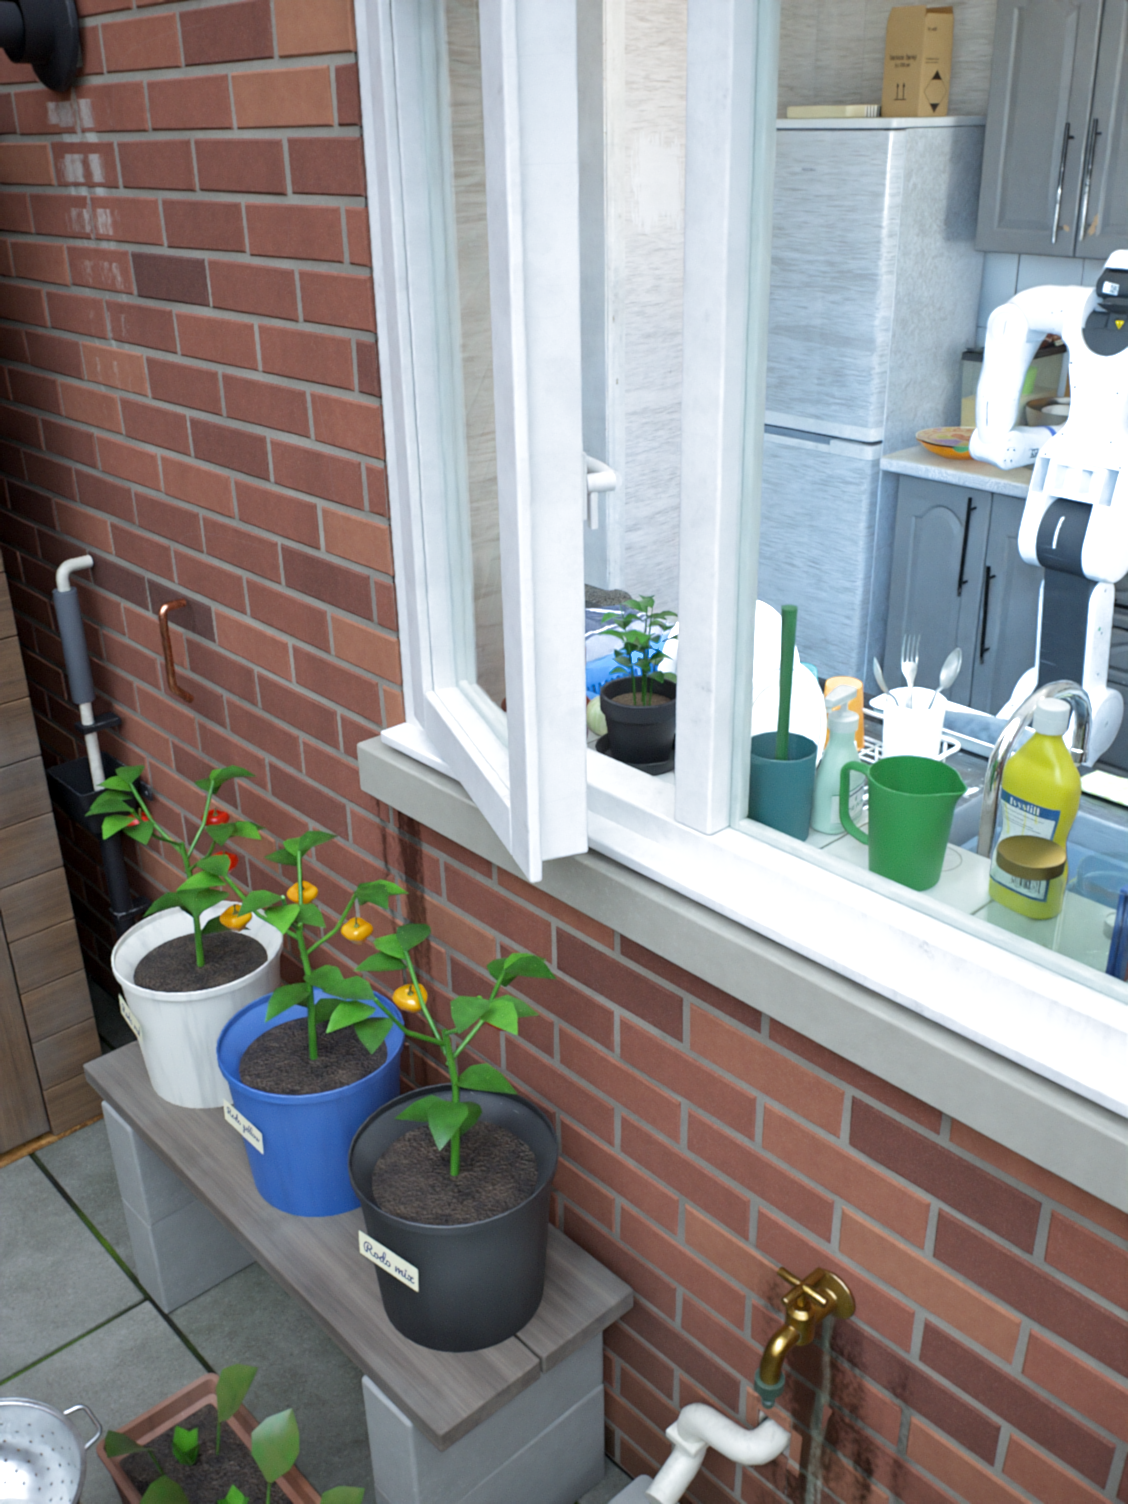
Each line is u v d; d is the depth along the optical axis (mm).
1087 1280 1231
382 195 1480
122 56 1835
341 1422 2081
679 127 3983
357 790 1962
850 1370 1531
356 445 1699
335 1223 1871
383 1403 1651
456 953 1900
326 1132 1808
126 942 2123
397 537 1702
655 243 4060
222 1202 1911
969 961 1229
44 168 2110
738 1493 1784
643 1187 1725
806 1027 1344
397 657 1780
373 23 1399
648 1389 1868
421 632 1663
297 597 1929
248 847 2303
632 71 3801
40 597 2682
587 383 4153
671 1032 1583
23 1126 2609
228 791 2294
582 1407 1876
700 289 1225
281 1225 1869
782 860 1394
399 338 1515
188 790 2420
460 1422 1583
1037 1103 1157
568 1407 1855
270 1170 1858
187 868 2026
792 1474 1673
